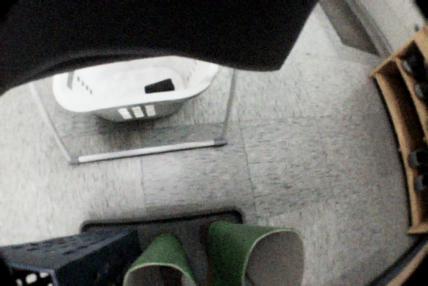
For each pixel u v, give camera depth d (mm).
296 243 236
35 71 105
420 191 708
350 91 839
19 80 103
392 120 862
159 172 587
